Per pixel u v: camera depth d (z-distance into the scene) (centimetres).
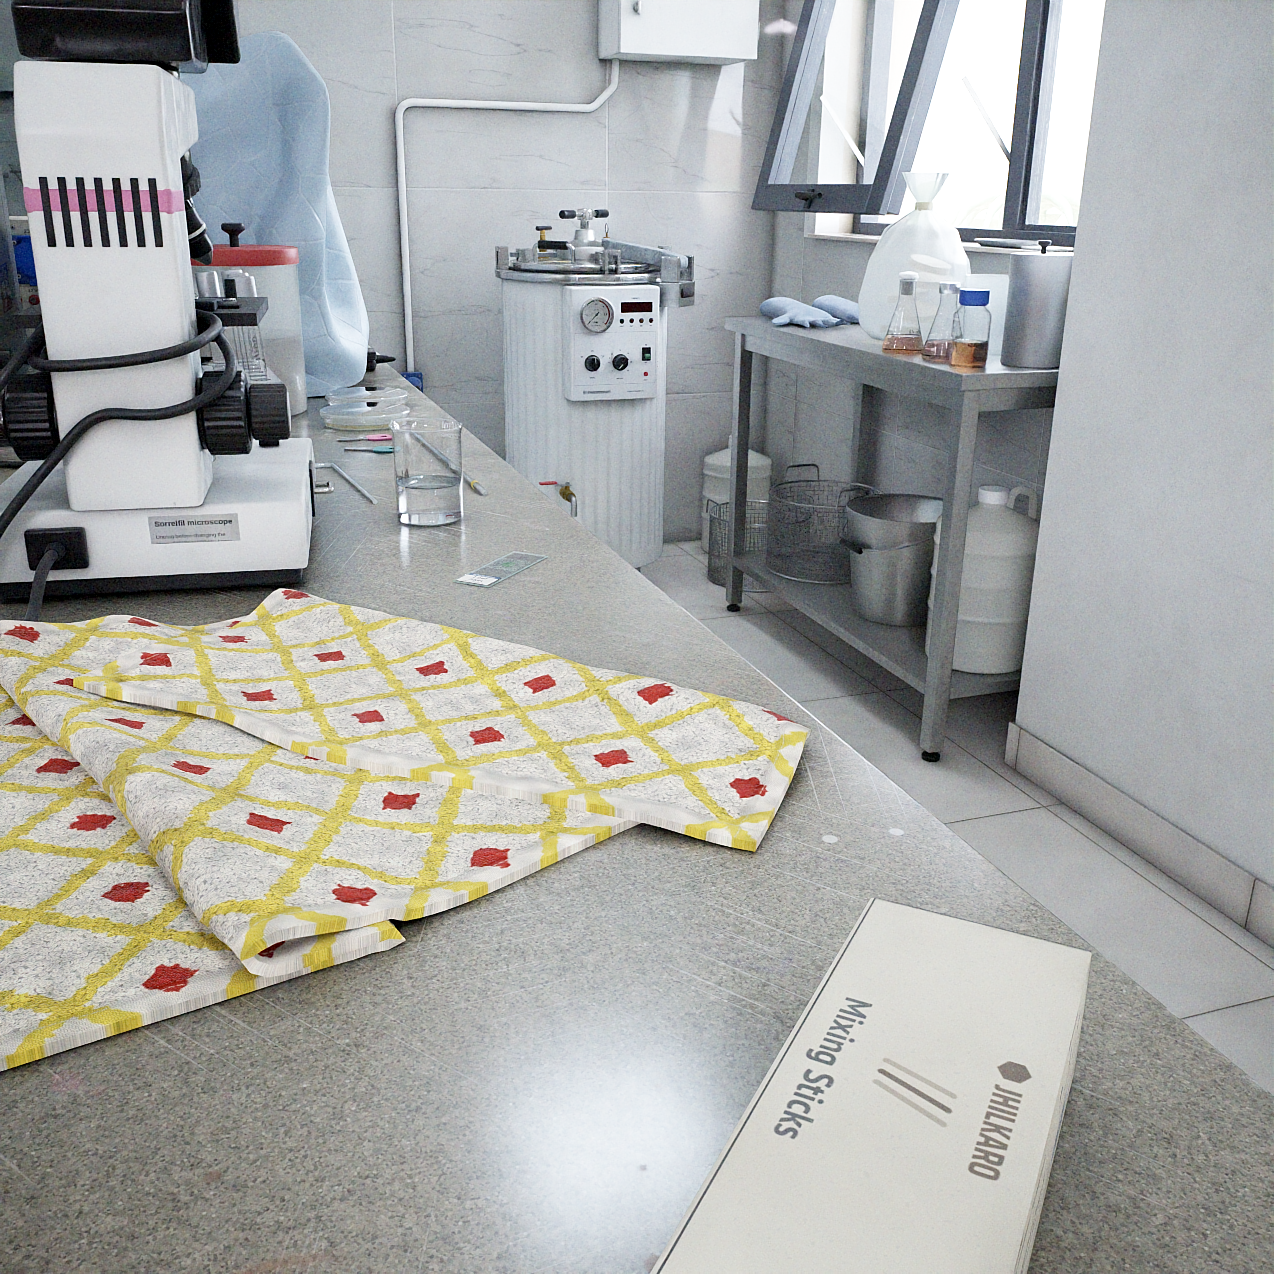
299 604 68.5
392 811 48.2
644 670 63.9
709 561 367.3
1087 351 217.7
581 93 352.6
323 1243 29.0
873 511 295.4
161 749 50.2
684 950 40.4
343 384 149.4
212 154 138.5
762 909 42.8
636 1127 32.7
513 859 44.9
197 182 79.3
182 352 68.6
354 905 40.3
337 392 149.0
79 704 53.5
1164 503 203.9
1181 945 191.3
